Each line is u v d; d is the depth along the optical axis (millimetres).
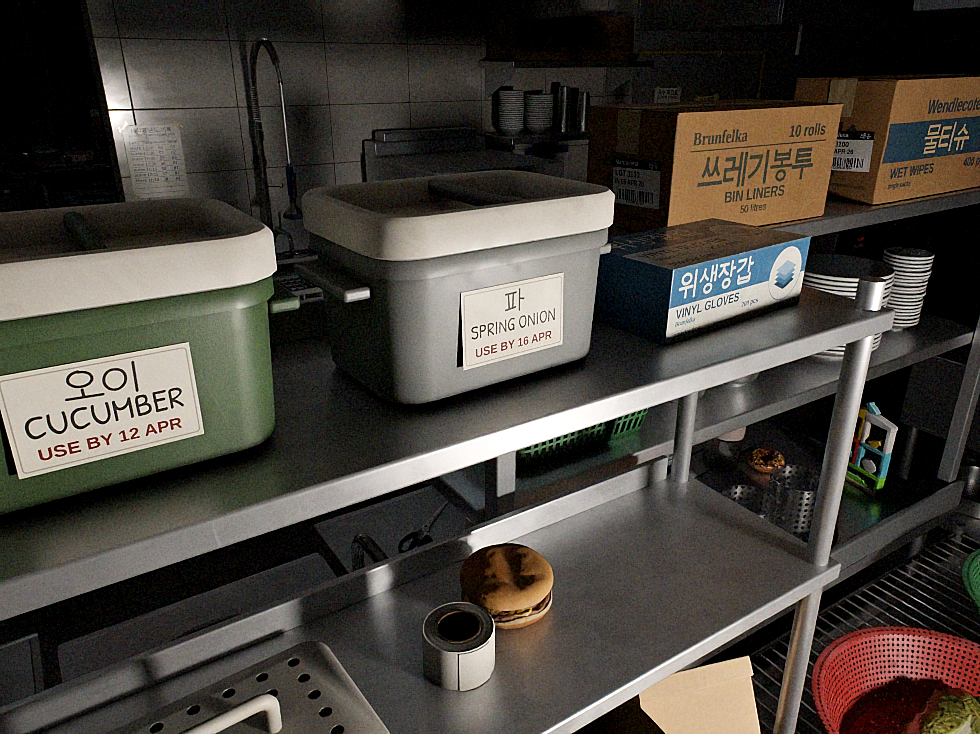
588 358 634
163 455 441
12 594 369
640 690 719
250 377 456
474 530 871
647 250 698
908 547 1810
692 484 1032
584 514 964
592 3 3936
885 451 1729
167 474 457
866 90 1250
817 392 1344
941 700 1201
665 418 1221
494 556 799
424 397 531
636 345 663
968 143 1383
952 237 6952
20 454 394
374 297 506
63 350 391
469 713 673
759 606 804
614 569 860
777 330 700
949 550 1755
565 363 603
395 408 543
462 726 660
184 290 408
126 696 692
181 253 401
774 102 1182
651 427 1191
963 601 1623
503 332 547
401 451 483
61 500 427
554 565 867
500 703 683
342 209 504
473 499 996
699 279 661
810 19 3517
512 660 731
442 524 1667
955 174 1393
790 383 1354
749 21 3548
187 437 440
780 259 731
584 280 582
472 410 540
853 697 1259
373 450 485
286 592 1456
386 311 504
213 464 468
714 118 1009
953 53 5906
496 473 929
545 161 3255
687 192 1030
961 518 2895
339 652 741
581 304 589
